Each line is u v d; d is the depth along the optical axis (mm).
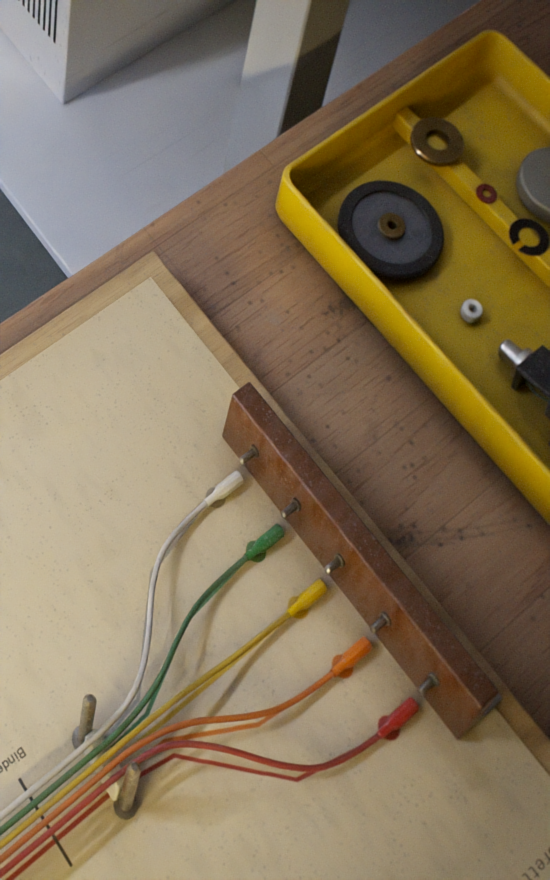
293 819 442
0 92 1424
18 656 468
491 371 551
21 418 517
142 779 447
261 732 456
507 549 514
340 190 598
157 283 551
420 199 588
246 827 440
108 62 1419
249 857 435
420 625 448
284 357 556
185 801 444
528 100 623
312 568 487
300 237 582
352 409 544
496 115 623
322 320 566
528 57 646
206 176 1370
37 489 502
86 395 523
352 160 607
